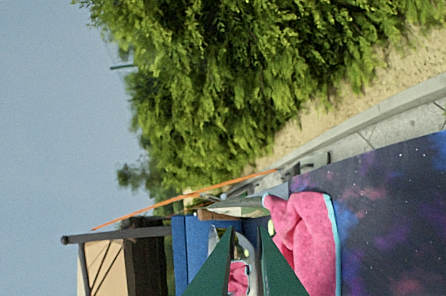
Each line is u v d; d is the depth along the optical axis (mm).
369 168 243
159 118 1918
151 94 1685
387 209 227
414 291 199
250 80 1279
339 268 337
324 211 347
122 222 3852
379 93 847
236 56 1057
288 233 453
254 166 3200
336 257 341
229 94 1424
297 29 771
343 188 305
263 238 162
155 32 752
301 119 1728
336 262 341
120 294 5421
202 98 1512
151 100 1749
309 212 367
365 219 269
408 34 487
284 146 2162
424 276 184
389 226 228
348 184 292
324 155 1441
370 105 945
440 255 162
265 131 2230
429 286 178
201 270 134
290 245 483
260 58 1016
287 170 1999
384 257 242
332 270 355
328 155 1441
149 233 2523
